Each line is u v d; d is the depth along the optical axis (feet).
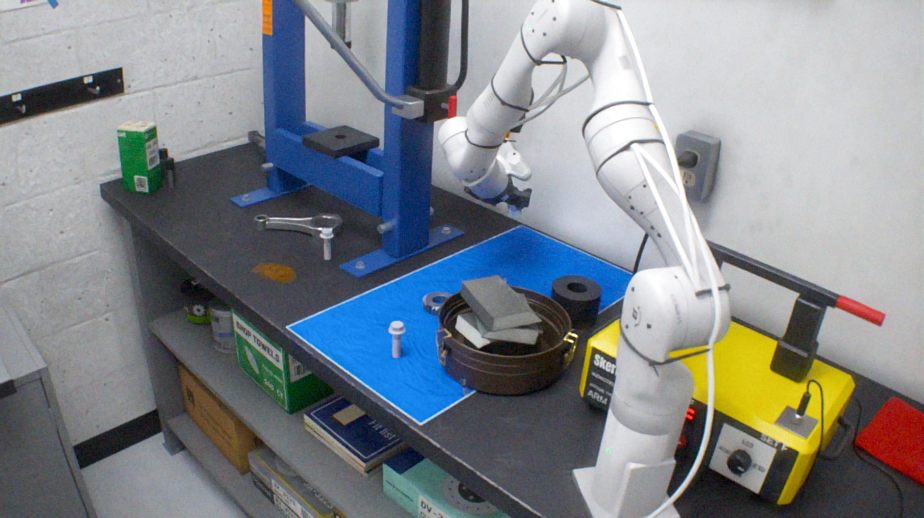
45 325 5.871
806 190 3.859
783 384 3.105
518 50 3.252
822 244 3.880
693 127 4.258
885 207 3.543
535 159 5.208
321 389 5.442
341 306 4.276
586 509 2.944
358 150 5.003
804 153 3.803
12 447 3.623
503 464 3.189
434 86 4.224
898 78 3.280
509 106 3.472
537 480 3.107
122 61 5.603
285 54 5.208
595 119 2.829
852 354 3.914
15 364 3.638
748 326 4.323
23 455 3.698
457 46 5.392
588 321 4.192
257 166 6.199
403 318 4.204
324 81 6.673
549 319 4.004
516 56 3.270
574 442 3.340
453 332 4.036
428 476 4.466
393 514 4.509
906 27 3.159
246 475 6.232
